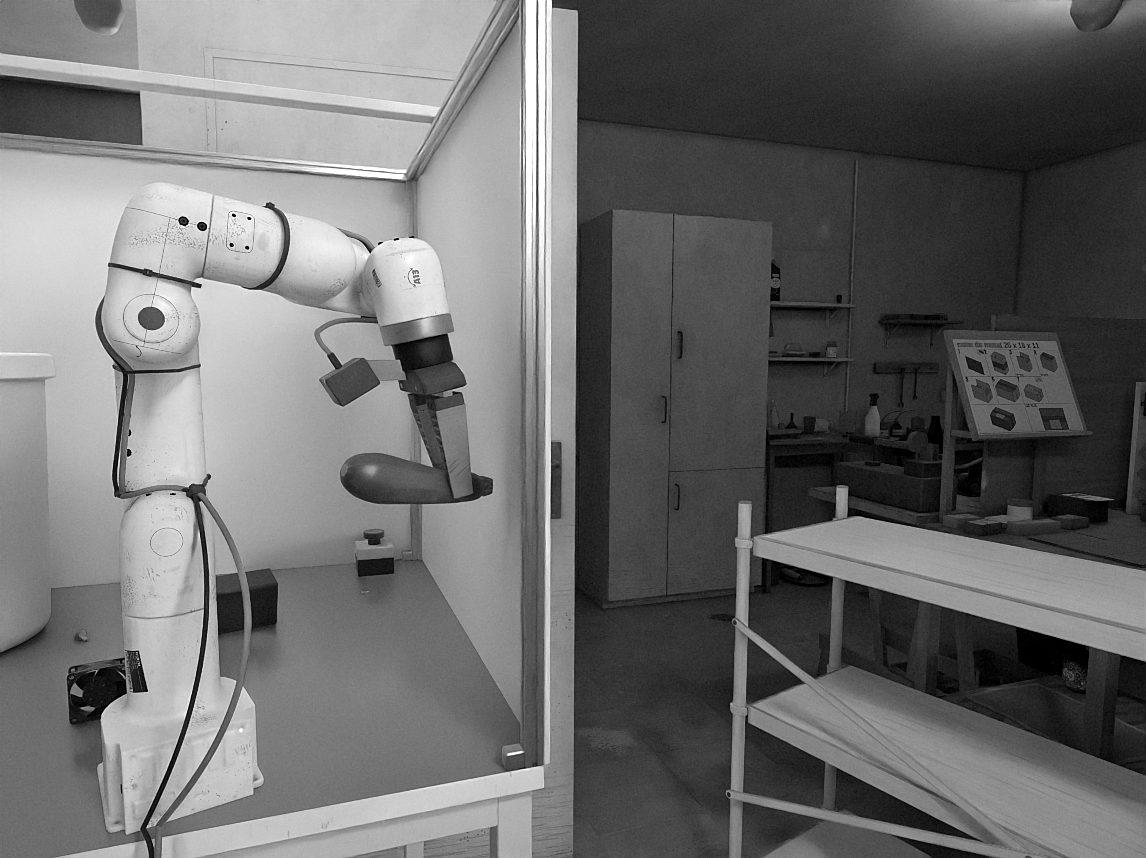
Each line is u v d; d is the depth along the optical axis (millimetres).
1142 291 4241
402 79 1567
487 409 937
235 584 1104
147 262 645
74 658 1007
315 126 1535
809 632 3471
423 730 816
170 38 1456
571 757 1812
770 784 2216
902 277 4680
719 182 4201
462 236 1052
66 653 1024
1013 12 2694
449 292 1157
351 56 1539
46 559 1094
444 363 777
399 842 713
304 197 1396
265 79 1504
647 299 3629
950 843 1252
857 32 2863
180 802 607
